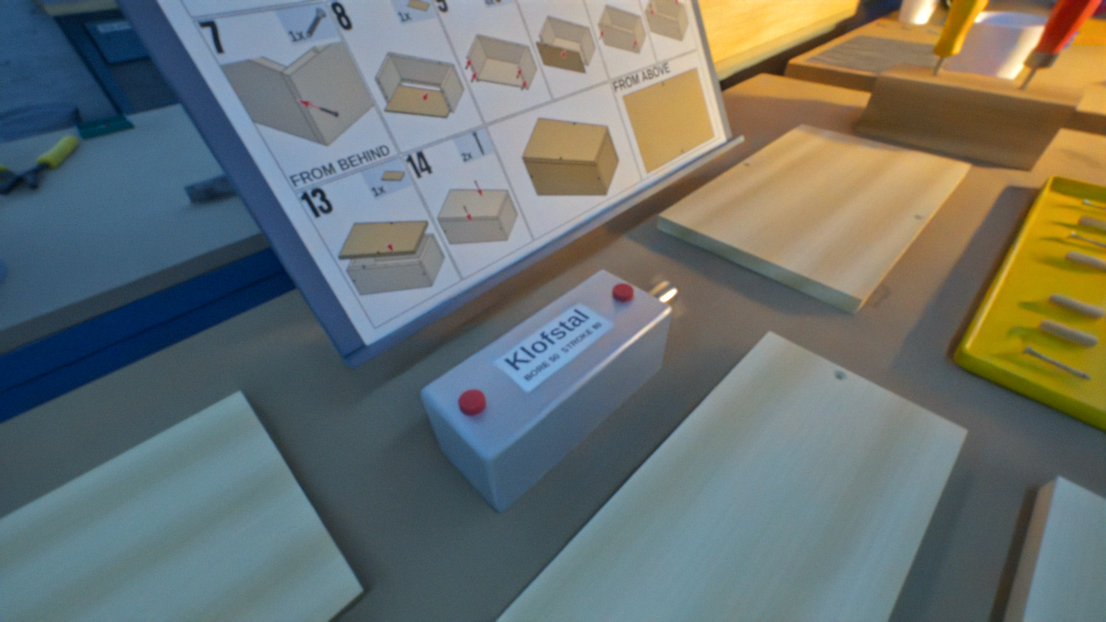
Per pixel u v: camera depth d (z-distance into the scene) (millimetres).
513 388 240
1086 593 204
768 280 395
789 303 373
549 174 355
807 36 1124
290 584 217
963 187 504
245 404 296
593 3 374
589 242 446
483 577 229
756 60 1001
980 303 366
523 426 223
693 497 241
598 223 372
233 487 254
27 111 2199
